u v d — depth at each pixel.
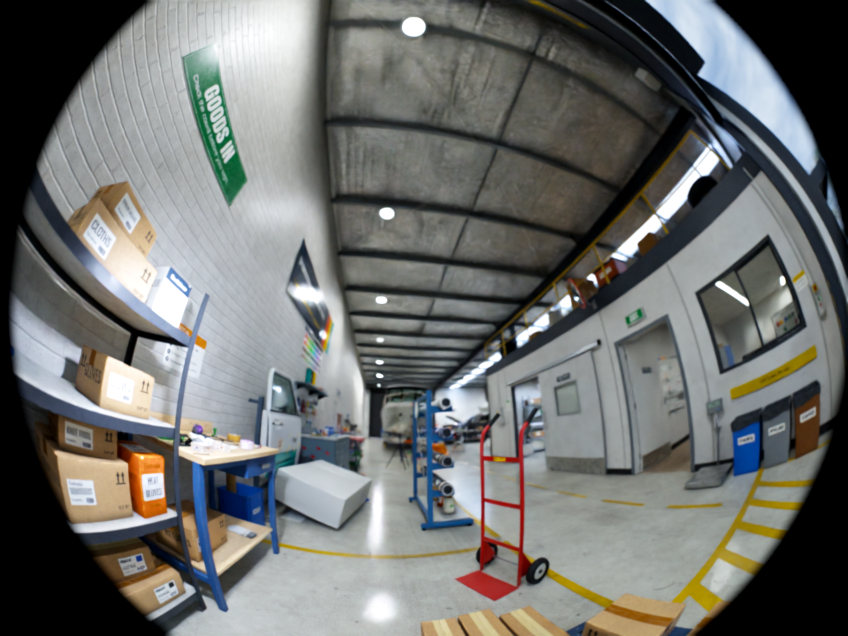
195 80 0.591
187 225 1.064
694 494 0.985
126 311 0.509
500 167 4.207
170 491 0.696
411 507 2.618
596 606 0.410
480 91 2.901
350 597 0.725
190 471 0.966
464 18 1.808
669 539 0.644
